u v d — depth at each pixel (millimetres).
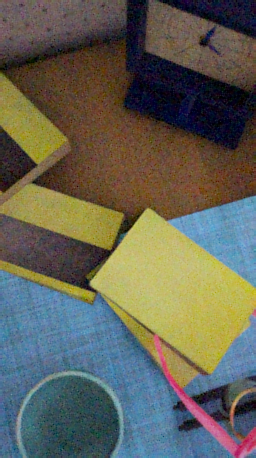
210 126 704
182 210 693
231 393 607
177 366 623
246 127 718
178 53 618
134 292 618
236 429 633
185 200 695
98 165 705
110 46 743
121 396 640
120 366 648
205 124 705
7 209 672
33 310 662
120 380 644
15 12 664
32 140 674
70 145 711
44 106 723
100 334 656
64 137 671
